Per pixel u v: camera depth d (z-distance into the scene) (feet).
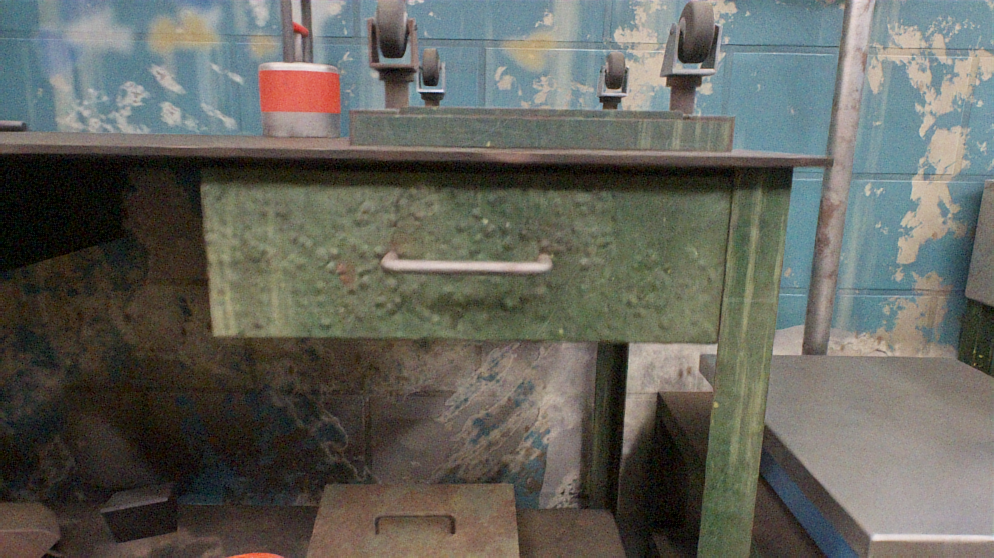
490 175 1.657
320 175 1.654
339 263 1.704
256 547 3.478
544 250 1.700
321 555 3.008
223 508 3.827
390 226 1.684
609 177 1.660
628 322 1.744
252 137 2.857
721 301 1.734
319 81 2.982
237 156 1.572
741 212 1.675
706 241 1.698
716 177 1.663
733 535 1.879
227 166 1.656
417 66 1.888
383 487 3.386
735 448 1.820
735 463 1.830
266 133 3.040
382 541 3.085
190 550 3.444
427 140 1.815
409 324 1.742
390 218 1.679
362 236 1.689
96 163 3.096
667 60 1.860
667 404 3.620
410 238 1.691
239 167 1.652
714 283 1.723
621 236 1.694
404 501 3.306
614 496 3.805
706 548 1.888
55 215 2.809
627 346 3.530
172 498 3.441
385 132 1.810
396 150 1.571
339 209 1.673
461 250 1.699
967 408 2.739
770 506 2.643
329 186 1.660
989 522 1.927
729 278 1.713
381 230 1.686
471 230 1.688
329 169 1.654
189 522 3.686
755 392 1.783
